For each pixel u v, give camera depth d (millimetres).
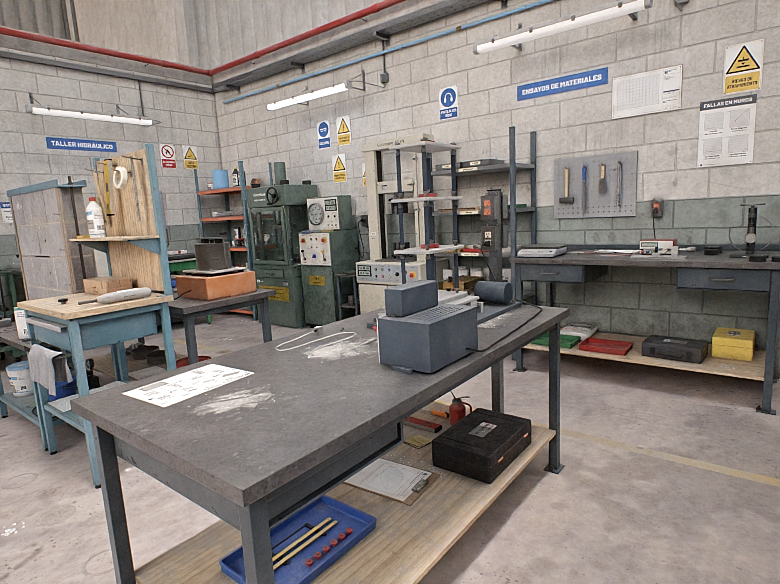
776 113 3013
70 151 5237
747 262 2656
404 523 1626
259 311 5780
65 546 1914
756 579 1567
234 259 6815
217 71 6197
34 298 3263
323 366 1527
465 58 4221
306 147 5597
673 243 3157
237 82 5962
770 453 2314
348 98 5099
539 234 4061
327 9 5204
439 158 4536
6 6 8351
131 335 2447
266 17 5798
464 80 4259
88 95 5341
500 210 2427
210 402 1275
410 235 4880
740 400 2922
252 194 5514
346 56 5029
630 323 3729
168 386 1416
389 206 4986
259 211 5452
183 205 6264
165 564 1492
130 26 7699
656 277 3569
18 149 4881
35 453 2727
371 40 4758
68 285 2837
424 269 4315
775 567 1612
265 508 935
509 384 3386
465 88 4265
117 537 1397
